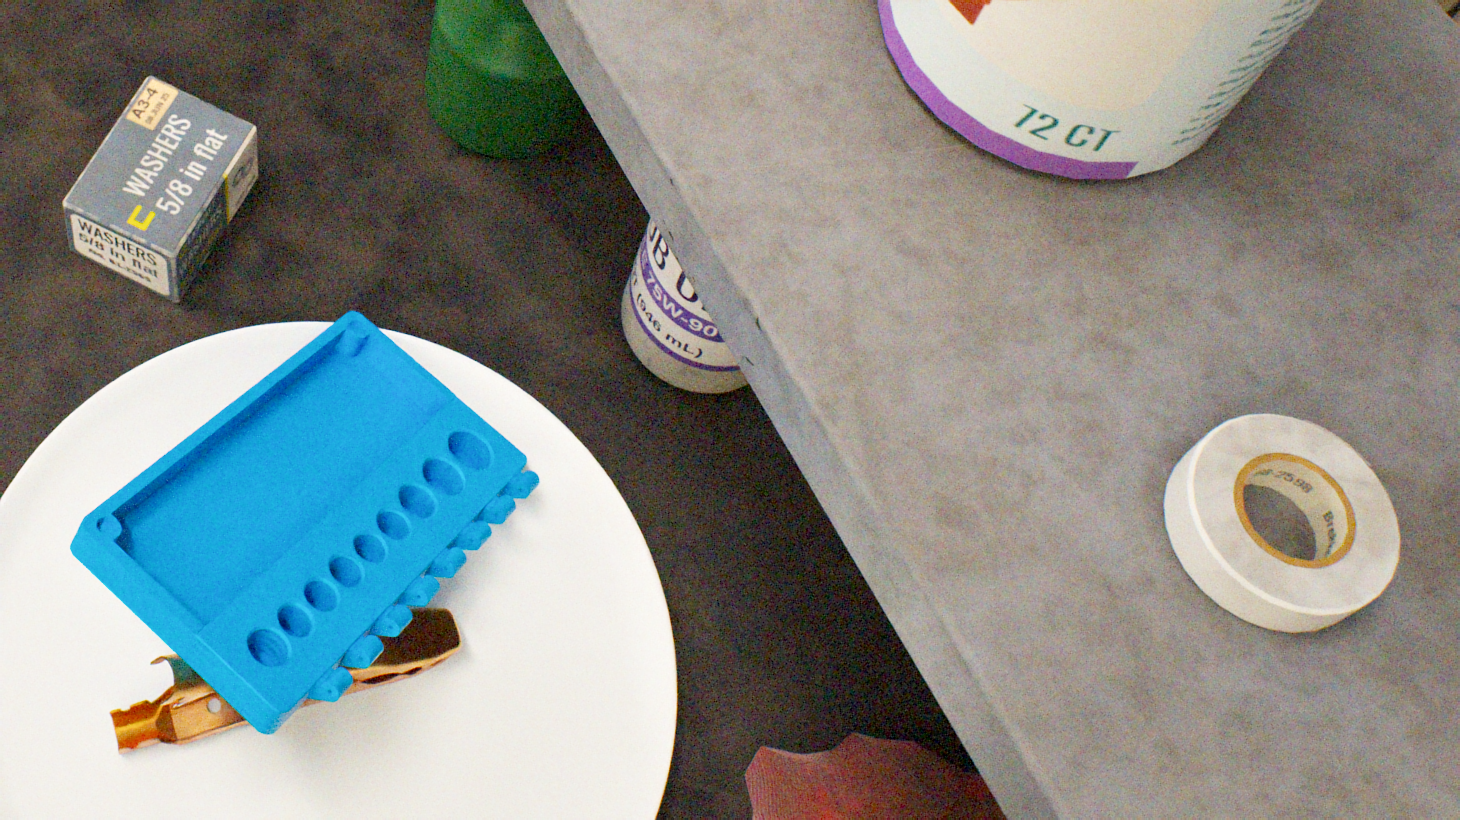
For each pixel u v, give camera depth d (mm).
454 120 957
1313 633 458
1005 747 447
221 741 797
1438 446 486
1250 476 472
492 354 908
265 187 954
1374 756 442
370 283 927
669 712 802
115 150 904
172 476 781
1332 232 519
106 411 872
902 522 469
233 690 708
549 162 968
